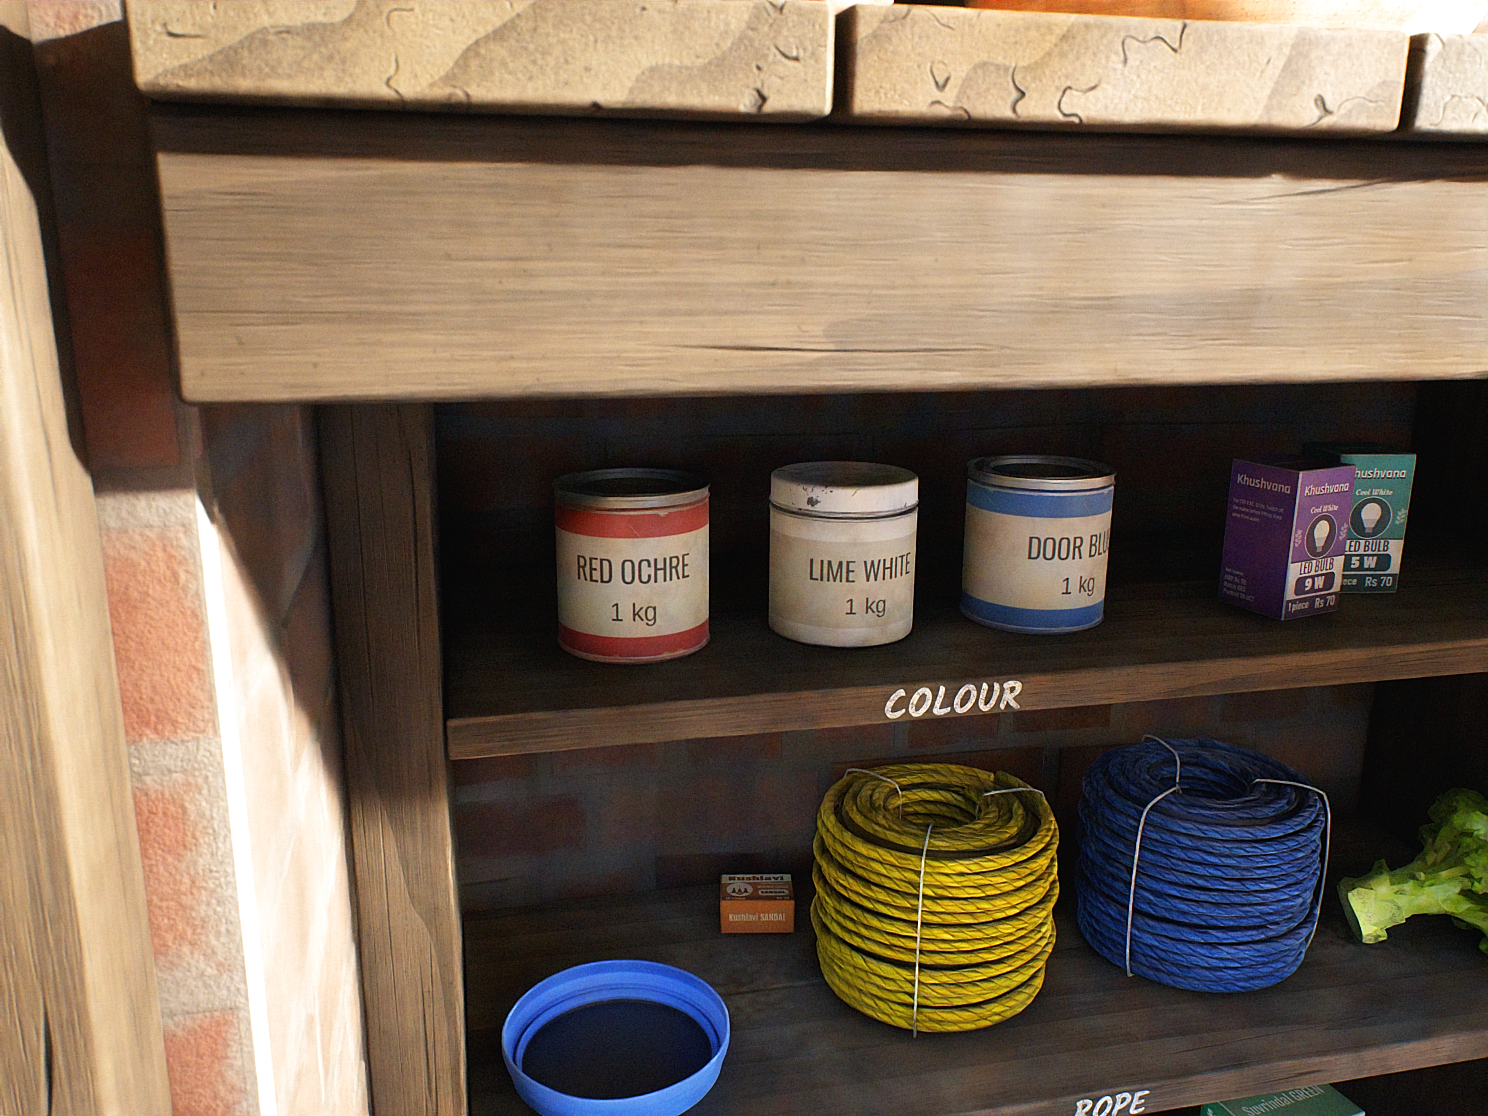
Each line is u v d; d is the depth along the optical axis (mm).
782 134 358
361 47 308
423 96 315
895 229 372
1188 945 1052
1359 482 1018
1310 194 402
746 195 359
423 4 309
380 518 712
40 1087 354
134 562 382
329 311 341
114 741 378
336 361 344
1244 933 1044
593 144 346
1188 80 361
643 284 359
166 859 408
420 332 348
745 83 332
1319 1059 992
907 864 969
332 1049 654
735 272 364
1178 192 391
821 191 364
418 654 737
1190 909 1043
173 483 380
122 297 363
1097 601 936
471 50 314
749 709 797
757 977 1091
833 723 814
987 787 1088
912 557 904
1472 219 418
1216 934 1044
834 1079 959
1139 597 1025
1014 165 376
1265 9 696
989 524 923
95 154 352
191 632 392
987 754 1293
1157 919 1074
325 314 341
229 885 416
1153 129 372
